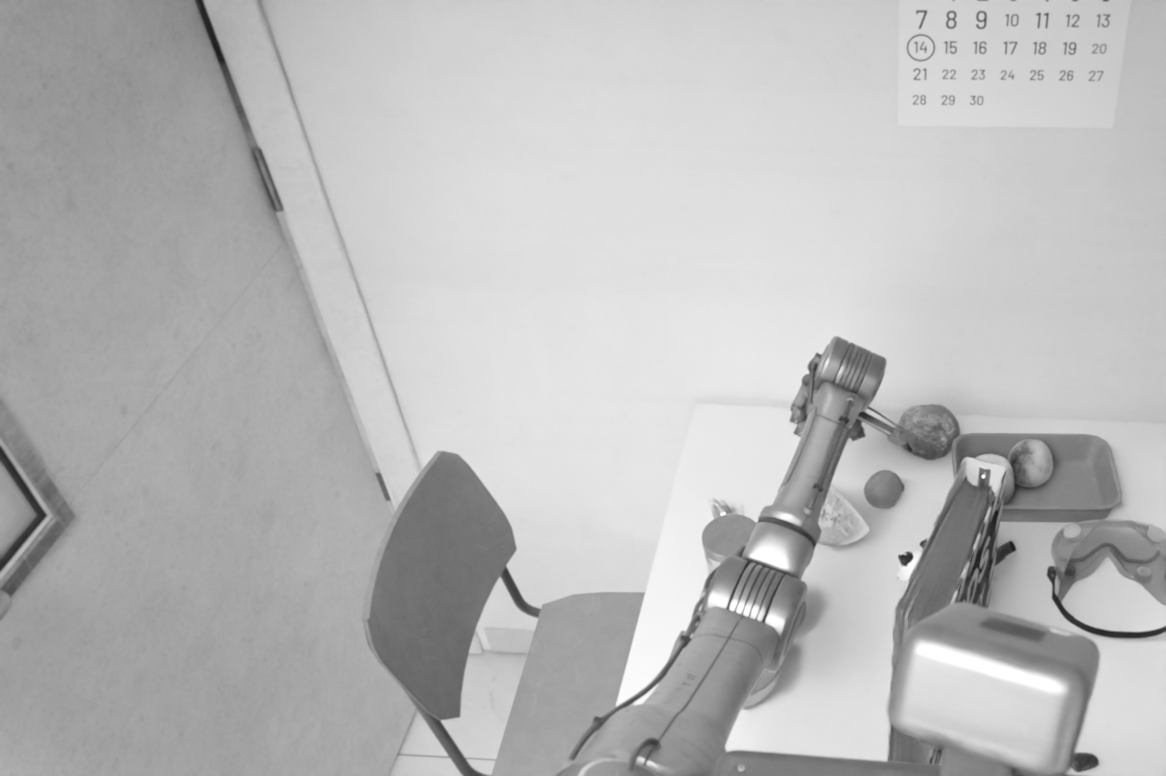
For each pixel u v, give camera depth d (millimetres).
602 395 1943
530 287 1802
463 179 1679
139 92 1414
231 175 1612
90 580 1366
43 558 1289
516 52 1544
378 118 1621
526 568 2256
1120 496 1670
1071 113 1554
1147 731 1428
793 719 1437
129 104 1397
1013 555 1650
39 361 1270
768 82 1552
